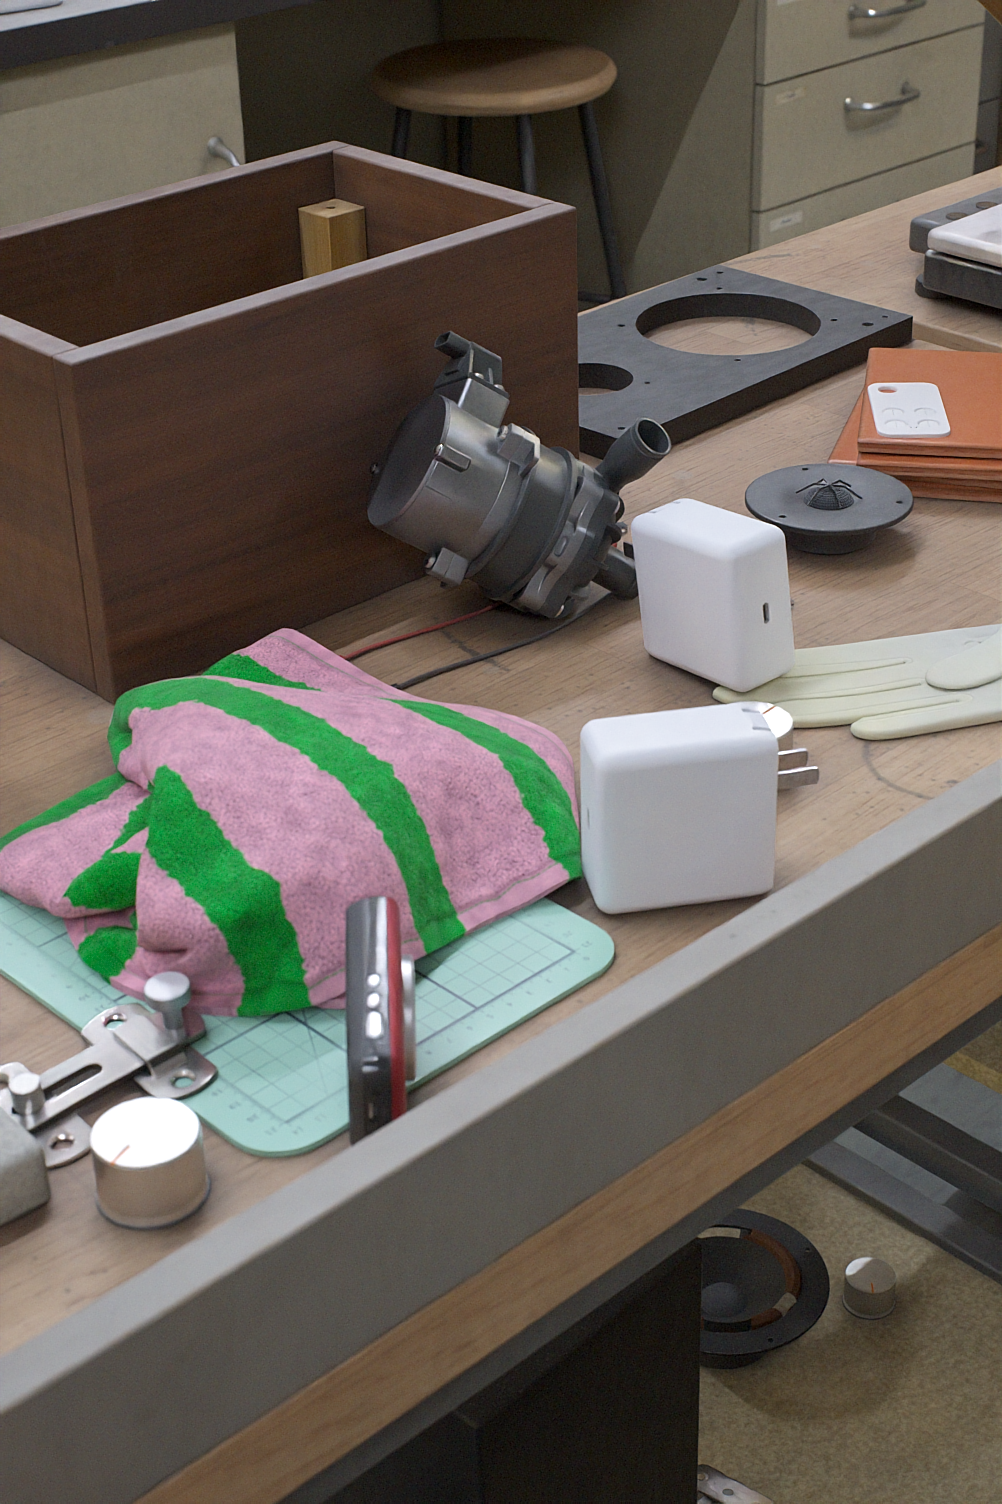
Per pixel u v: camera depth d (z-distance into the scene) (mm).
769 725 956
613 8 3262
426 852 864
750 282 1482
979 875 844
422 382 1100
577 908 887
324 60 3424
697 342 1433
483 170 3592
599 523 1066
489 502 1045
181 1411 636
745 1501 1448
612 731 861
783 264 1562
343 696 940
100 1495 625
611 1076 724
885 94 3297
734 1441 1512
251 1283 637
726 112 3176
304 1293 655
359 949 762
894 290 1508
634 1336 1219
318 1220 648
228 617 1067
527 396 1154
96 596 1015
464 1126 681
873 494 1165
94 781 982
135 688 966
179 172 2501
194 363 1001
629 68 3281
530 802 900
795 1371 1564
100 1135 736
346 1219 657
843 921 789
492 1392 1152
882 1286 1597
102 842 888
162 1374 625
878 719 1000
